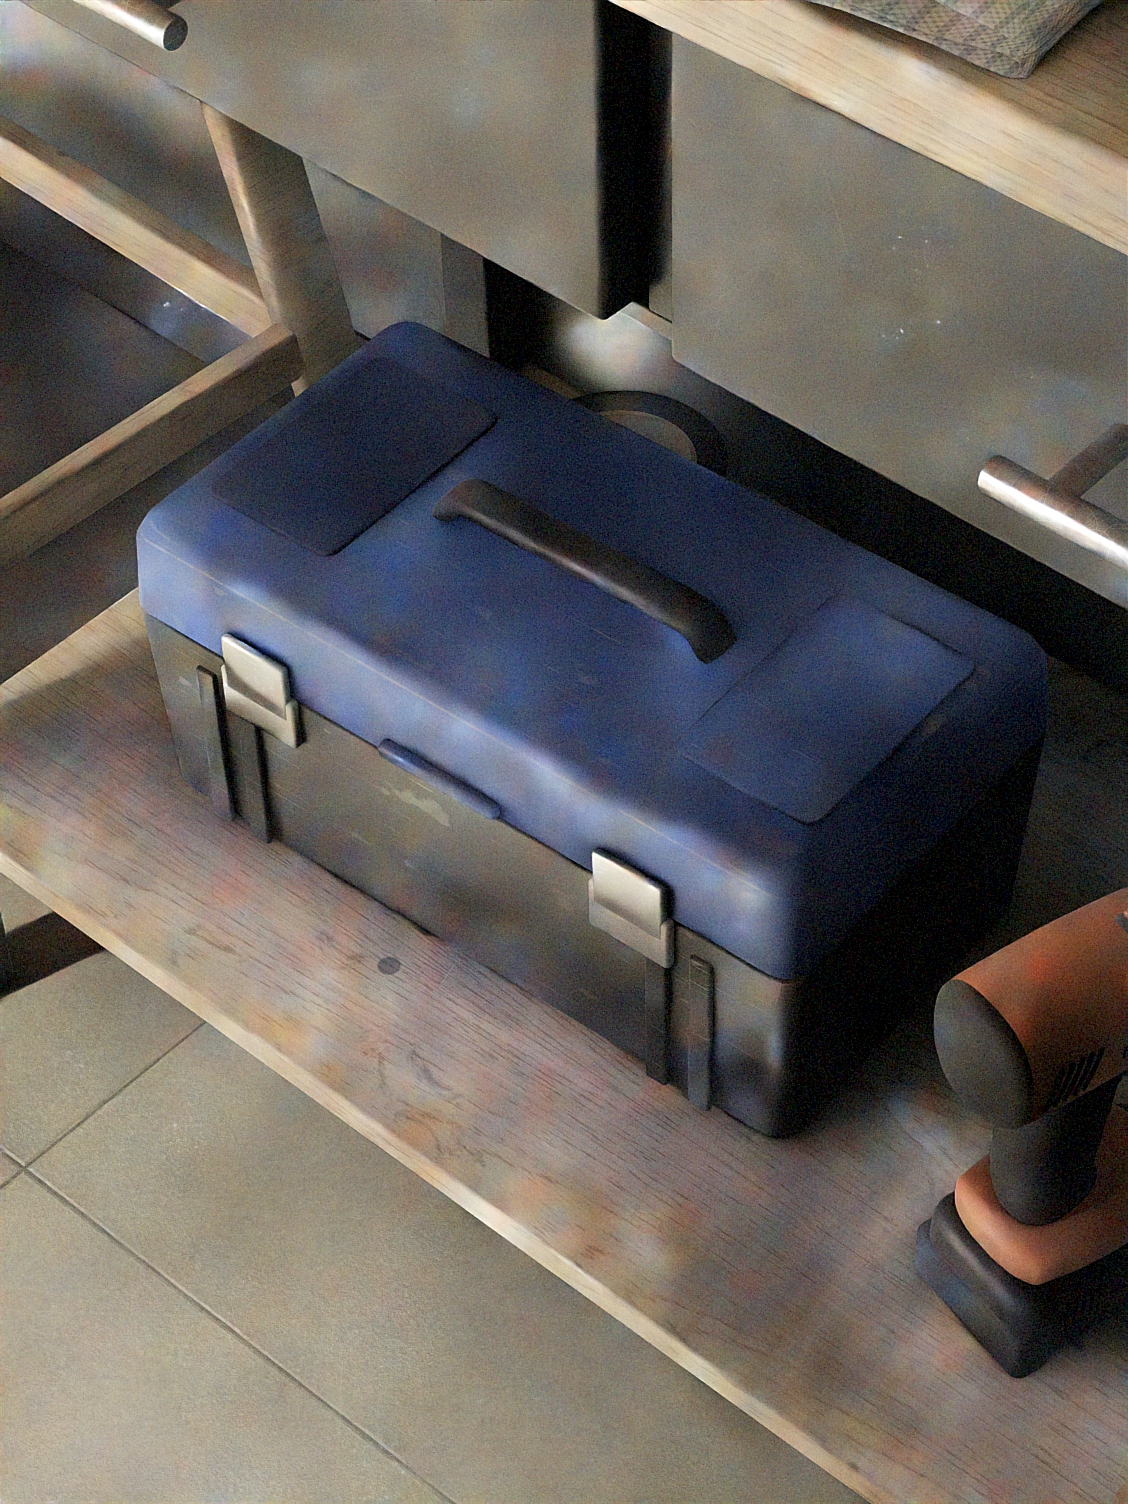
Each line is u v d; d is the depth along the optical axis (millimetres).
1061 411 1039
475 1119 1658
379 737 1647
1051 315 1019
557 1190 1628
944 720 1582
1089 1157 1508
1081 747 1817
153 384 2295
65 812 1801
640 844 1560
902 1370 1556
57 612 2148
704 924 1562
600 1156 1641
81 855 1780
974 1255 1543
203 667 1716
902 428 1093
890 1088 1665
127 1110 1880
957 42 986
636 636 1623
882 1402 1545
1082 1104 1474
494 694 1599
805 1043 1593
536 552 1644
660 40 1101
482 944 1707
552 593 1644
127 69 2183
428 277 2086
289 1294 1795
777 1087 1612
